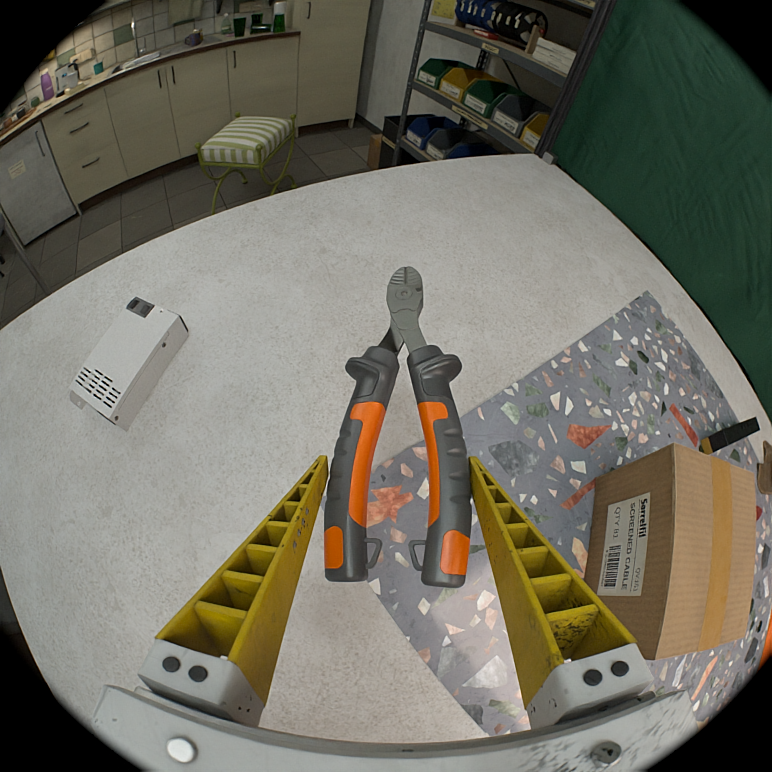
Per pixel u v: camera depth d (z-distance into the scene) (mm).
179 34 1369
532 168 726
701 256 551
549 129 703
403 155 1783
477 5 852
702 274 567
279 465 334
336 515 151
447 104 1219
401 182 592
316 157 2174
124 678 188
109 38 1025
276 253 464
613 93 529
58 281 1400
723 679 223
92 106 1133
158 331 335
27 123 845
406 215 543
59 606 201
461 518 145
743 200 402
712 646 162
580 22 826
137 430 320
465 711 235
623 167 616
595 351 468
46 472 268
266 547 98
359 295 448
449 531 141
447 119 1560
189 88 1483
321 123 2345
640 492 284
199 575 267
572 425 403
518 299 491
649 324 525
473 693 245
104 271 409
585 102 610
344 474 160
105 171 1557
